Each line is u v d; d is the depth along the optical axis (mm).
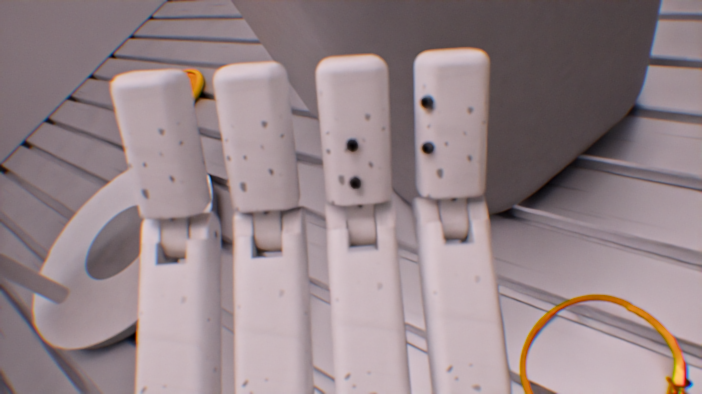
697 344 202
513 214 288
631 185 258
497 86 191
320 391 261
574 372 215
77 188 516
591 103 238
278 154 92
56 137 626
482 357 90
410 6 155
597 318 233
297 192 98
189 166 93
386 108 90
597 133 261
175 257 101
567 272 244
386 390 89
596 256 242
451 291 93
